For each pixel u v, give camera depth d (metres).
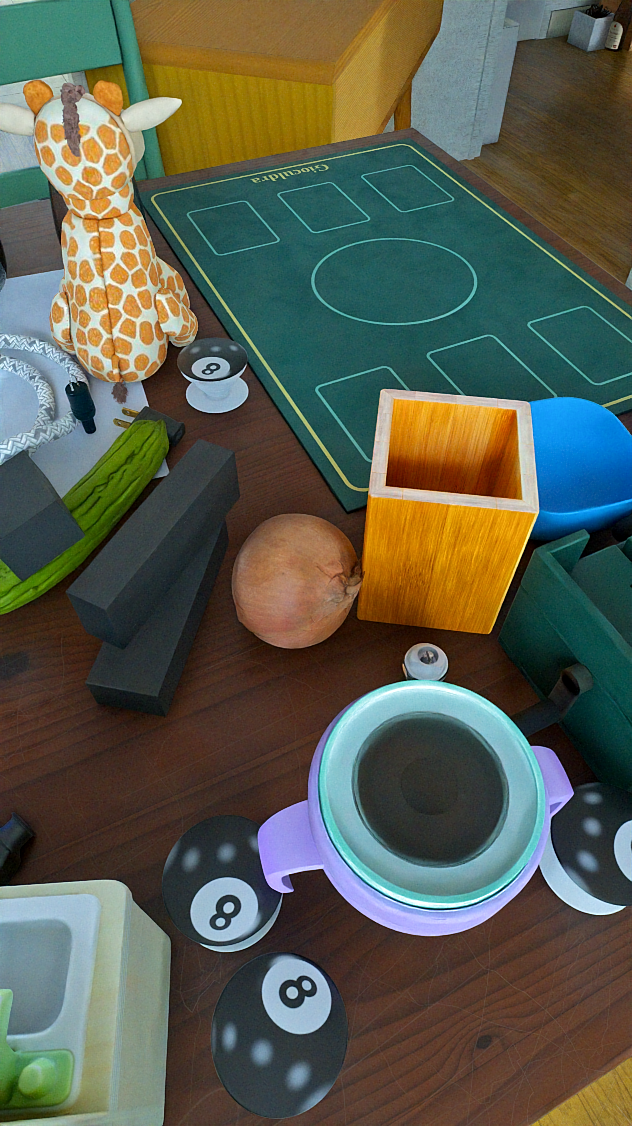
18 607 0.400
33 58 0.856
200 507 0.388
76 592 0.341
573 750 0.361
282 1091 0.246
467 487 0.409
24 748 0.359
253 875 0.290
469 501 0.319
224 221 0.691
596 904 0.314
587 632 0.314
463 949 0.305
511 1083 0.276
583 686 0.321
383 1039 0.284
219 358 0.503
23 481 0.398
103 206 0.471
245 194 0.726
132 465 0.445
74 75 2.568
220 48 0.946
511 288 0.621
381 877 0.230
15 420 0.512
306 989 0.265
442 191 0.734
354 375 0.544
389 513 0.328
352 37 0.978
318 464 0.483
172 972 0.298
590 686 0.324
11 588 0.387
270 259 0.648
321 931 0.308
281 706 0.375
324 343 0.569
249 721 0.369
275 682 0.383
